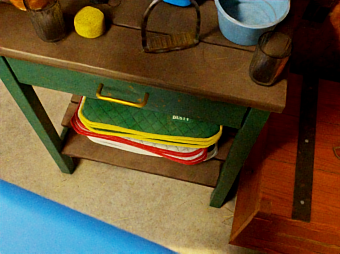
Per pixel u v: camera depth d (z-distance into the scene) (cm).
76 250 17.4
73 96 150.9
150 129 129.8
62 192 156.1
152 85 81.2
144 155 140.7
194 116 93.2
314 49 132.0
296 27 125.0
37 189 156.4
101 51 82.0
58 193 155.9
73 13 86.4
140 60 81.3
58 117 171.3
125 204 154.7
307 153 111.7
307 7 115.5
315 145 113.5
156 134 129.4
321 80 123.9
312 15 118.0
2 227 17.7
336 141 114.3
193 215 153.5
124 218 152.1
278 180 108.3
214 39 84.3
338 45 127.9
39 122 117.5
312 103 119.3
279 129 115.5
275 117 117.3
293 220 105.0
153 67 80.6
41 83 95.7
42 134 125.9
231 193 158.0
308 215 103.5
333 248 120.6
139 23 85.7
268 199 105.7
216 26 86.0
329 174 109.5
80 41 83.0
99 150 141.0
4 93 176.0
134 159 139.9
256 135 94.3
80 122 136.4
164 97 88.5
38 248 17.4
